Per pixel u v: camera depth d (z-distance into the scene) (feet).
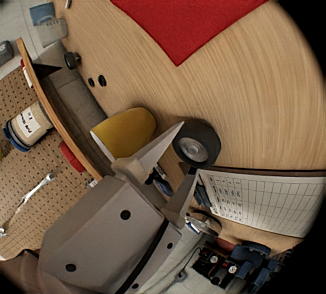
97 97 1.223
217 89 0.311
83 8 0.398
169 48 0.326
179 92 0.444
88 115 1.300
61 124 0.750
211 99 0.352
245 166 0.367
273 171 0.243
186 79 0.379
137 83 0.601
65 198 1.065
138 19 0.302
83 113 1.268
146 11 0.256
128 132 0.557
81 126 1.259
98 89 1.060
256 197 0.352
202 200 0.774
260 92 0.198
